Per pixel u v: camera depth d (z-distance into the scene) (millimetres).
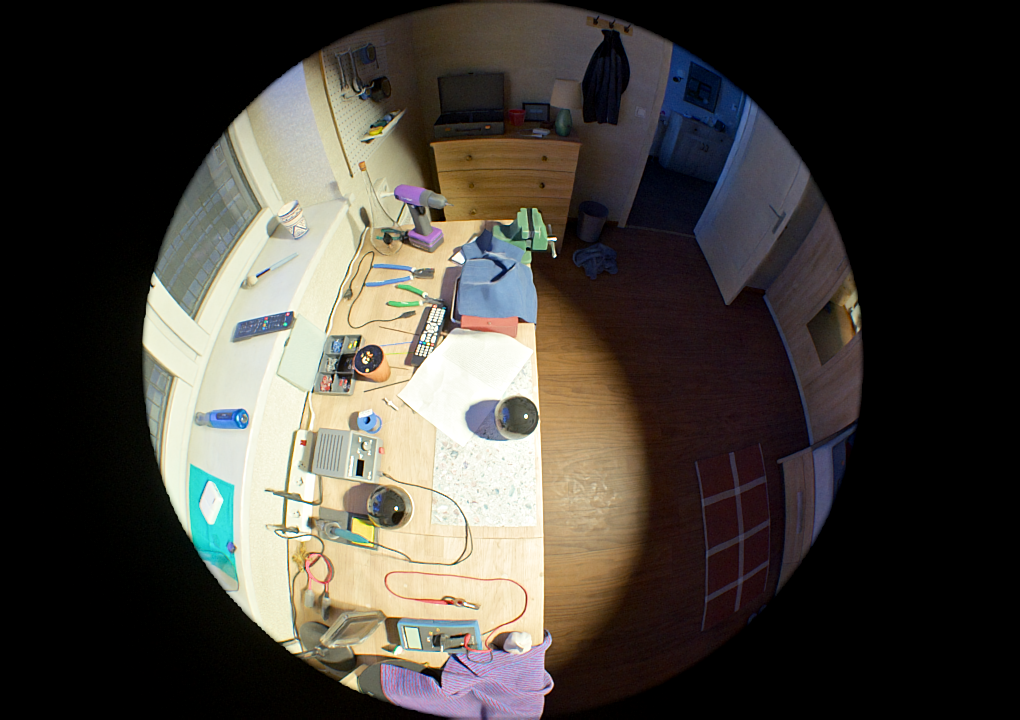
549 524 1299
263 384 497
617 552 1214
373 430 637
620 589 1114
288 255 681
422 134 1559
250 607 255
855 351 860
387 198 1188
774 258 1647
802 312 1497
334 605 437
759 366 1693
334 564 490
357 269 894
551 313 1880
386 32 617
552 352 1745
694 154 2722
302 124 526
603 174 1899
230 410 421
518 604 470
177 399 376
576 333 1809
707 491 1317
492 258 795
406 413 667
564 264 2094
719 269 2003
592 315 1875
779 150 888
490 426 653
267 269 633
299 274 638
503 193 1661
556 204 1727
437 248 924
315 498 561
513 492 584
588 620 1042
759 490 1274
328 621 410
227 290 564
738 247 1708
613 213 2228
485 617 455
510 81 1281
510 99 1405
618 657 895
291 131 533
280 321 551
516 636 409
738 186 1536
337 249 829
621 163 1790
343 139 688
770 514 1184
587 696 746
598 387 1639
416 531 543
